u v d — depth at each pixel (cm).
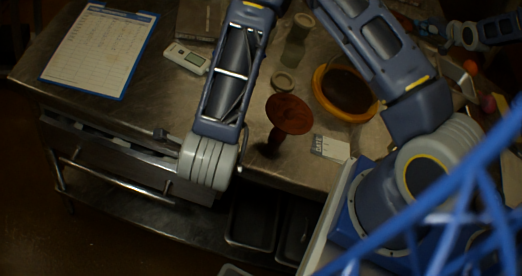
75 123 92.0
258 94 91.4
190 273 144.2
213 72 48.4
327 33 114.5
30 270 121.3
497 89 135.6
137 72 85.0
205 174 48.2
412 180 45.6
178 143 55.9
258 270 152.8
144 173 86.0
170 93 84.2
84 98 76.8
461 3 294.9
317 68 100.9
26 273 119.6
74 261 131.5
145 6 99.0
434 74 43.8
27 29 160.2
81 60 81.7
